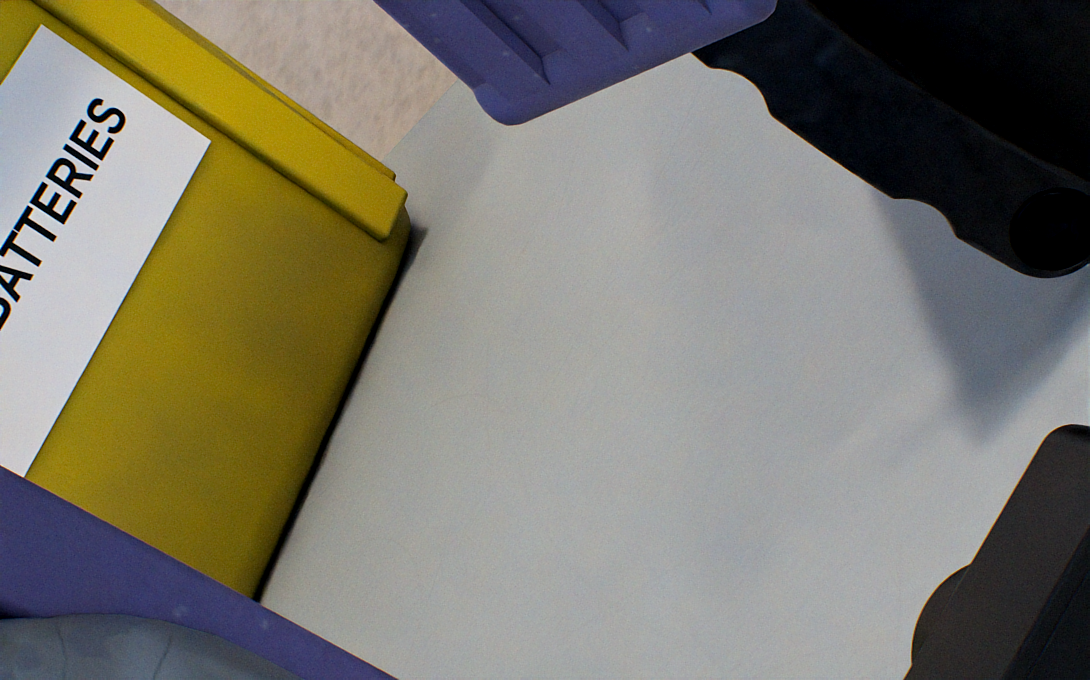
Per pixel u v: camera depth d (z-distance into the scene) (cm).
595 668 18.6
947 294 16.7
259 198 34.1
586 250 26.5
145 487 30.6
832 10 13.9
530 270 28.4
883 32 14.6
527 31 9.4
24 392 30.0
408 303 33.9
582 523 21.0
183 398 31.6
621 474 20.8
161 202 32.9
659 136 26.6
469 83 9.7
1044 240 14.4
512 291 28.6
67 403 30.4
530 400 24.9
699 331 21.2
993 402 15.0
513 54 9.4
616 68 9.4
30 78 32.5
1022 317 15.4
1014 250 14.4
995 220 14.2
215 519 31.0
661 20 9.1
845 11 14.5
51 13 33.3
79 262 31.5
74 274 31.4
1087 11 14.5
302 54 62.8
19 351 30.3
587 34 9.3
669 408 20.7
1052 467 10.8
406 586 25.1
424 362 30.7
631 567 19.2
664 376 21.3
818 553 16.1
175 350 31.9
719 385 19.9
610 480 21.0
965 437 15.1
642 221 25.1
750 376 19.3
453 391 28.3
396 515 27.3
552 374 24.8
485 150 35.4
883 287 17.9
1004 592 10.5
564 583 20.5
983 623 10.5
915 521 15.0
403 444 29.0
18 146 31.8
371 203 35.1
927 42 14.6
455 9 9.2
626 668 18.0
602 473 21.3
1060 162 14.2
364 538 28.0
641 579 18.8
